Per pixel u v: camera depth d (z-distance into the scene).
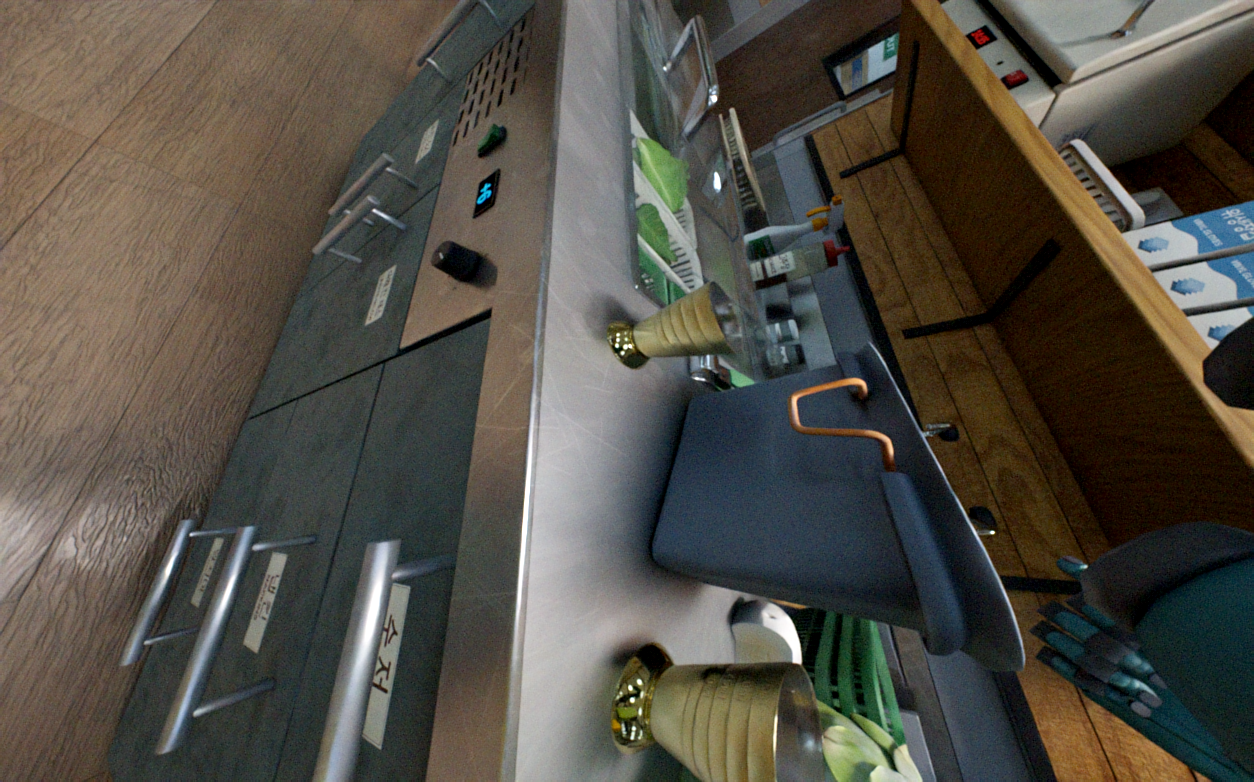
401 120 0.618
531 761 0.102
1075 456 0.478
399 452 0.246
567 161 0.209
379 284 0.390
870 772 0.120
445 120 0.460
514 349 0.154
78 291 0.493
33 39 0.512
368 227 0.501
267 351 0.645
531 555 0.120
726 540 0.159
